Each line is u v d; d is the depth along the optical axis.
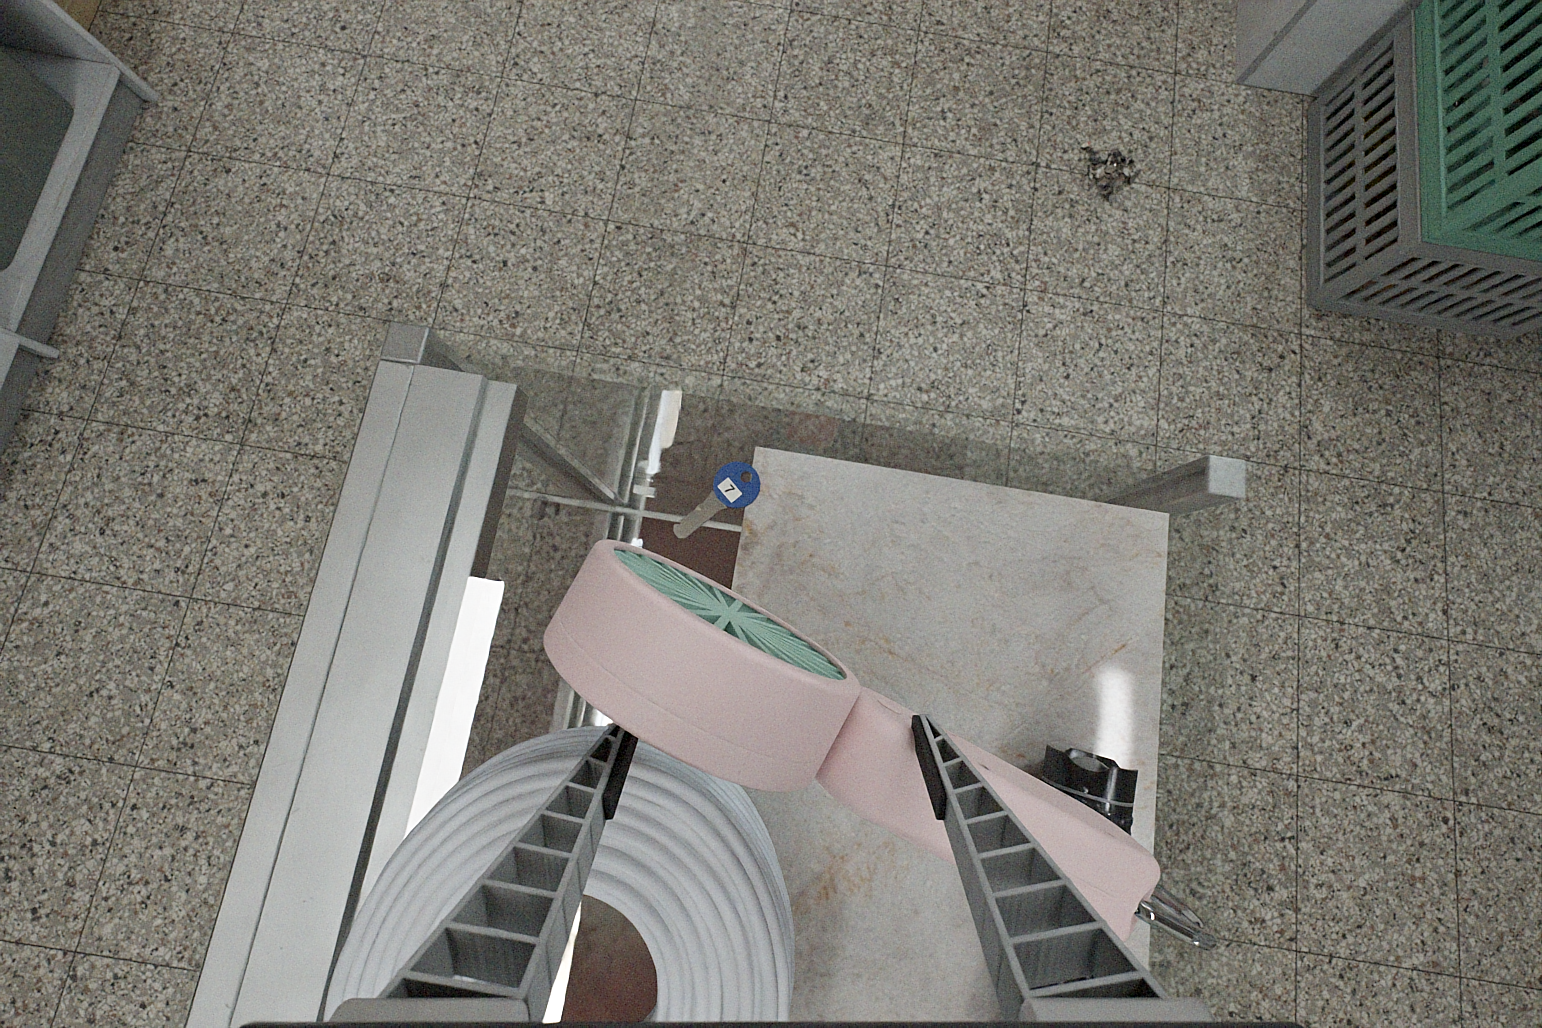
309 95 1.424
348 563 0.324
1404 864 1.212
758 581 0.319
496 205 1.392
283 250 1.356
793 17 1.505
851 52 1.494
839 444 1.322
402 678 0.314
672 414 1.321
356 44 1.452
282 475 1.270
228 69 1.429
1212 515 1.322
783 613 0.317
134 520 1.245
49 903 1.122
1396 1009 1.166
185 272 1.340
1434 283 1.278
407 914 0.237
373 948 0.236
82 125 1.285
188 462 1.268
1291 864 1.205
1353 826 1.221
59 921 1.117
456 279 1.358
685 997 0.237
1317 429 1.365
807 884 0.295
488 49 1.461
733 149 1.437
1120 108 1.492
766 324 1.364
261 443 1.280
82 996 1.098
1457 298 1.311
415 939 0.235
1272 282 1.424
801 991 0.287
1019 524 0.329
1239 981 1.165
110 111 1.348
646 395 1.326
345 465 1.278
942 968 0.291
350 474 0.332
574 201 1.400
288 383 1.304
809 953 0.290
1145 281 1.413
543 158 1.416
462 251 1.370
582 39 1.475
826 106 1.465
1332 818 1.222
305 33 1.452
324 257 1.356
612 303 1.360
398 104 1.428
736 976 0.236
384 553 0.325
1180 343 1.389
